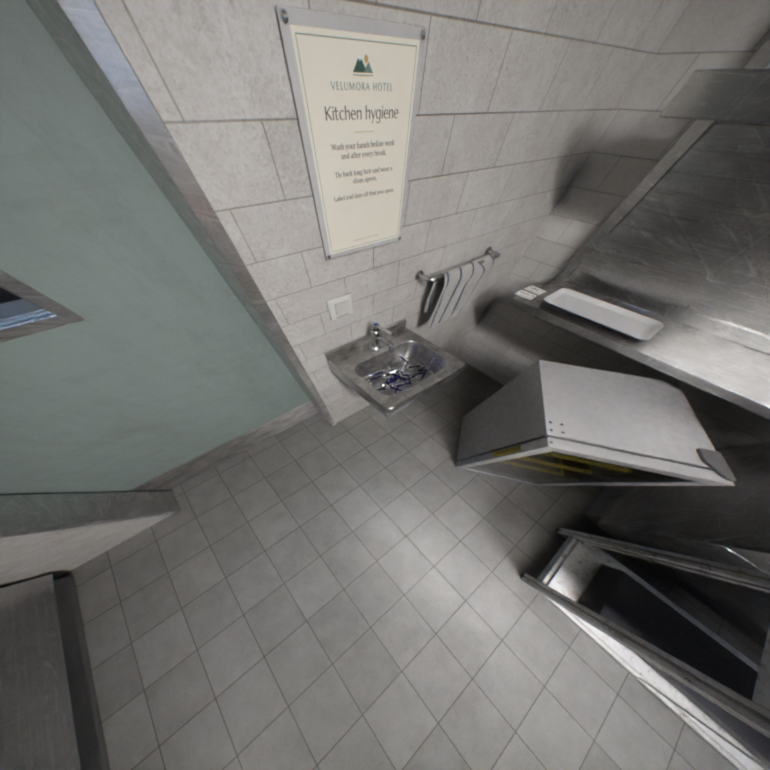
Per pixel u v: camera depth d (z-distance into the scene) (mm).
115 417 716
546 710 867
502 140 543
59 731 716
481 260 826
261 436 1403
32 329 449
